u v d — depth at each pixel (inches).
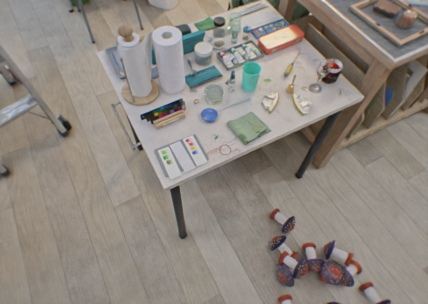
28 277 62.73
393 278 64.02
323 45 69.77
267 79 52.25
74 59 95.14
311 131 75.03
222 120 47.57
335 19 52.17
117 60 53.66
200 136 45.91
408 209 71.84
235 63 53.24
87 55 96.19
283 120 47.78
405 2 52.14
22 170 75.09
